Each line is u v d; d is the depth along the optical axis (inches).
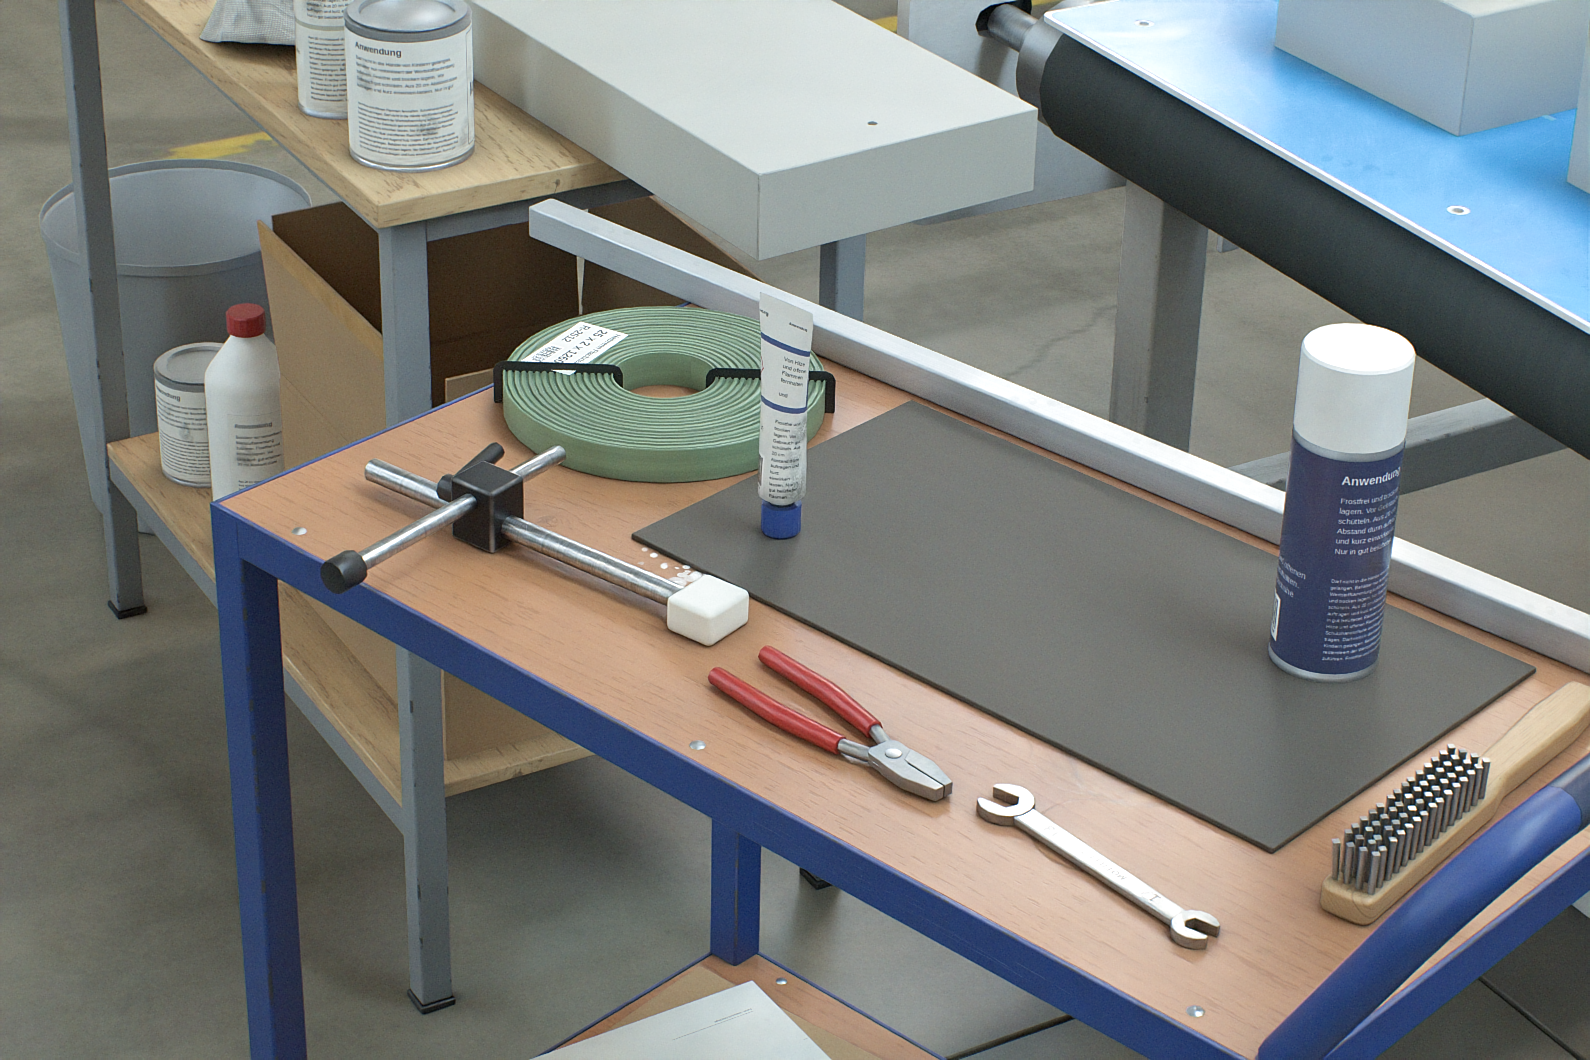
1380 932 61.45
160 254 150.45
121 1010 116.64
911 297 170.42
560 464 86.12
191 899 122.62
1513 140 101.02
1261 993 66.85
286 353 120.54
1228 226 104.40
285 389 121.89
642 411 86.87
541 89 106.23
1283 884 70.23
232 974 118.65
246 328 124.65
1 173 182.13
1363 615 76.46
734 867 104.87
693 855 125.89
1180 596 80.57
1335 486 74.74
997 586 80.80
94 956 119.39
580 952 120.31
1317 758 74.31
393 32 100.83
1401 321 97.73
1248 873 70.57
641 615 79.51
